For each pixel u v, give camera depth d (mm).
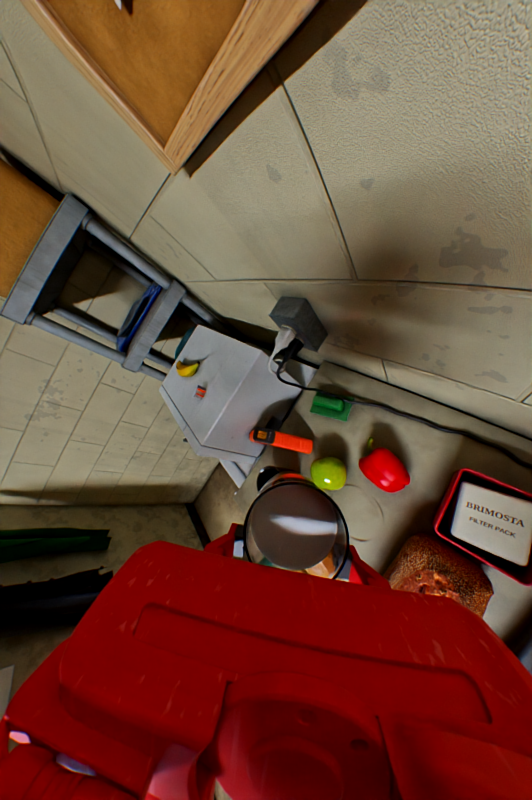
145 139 182
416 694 62
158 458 1552
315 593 101
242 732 55
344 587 105
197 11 85
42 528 996
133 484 1515
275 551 160
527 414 256
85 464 1238
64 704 57
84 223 528
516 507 244
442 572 255
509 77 66
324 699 52
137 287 1019
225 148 175
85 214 518
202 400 580
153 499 1696
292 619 87
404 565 285
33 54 163
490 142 85
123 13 99
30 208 490
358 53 82
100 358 1056
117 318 1025
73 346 963
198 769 57
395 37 72
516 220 106
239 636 80
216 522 1747
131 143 226
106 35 113
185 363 741
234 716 55
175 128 157
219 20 85
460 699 60
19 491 1067
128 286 994
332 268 248
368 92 95
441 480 352
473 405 328
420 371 342
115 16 101
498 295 153
